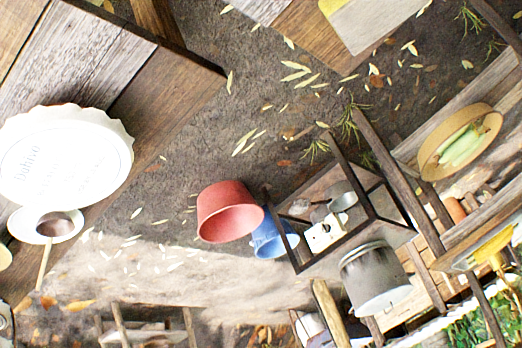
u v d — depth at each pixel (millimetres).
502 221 1353
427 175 1879
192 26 1437
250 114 1835
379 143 1831
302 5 405
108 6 1303
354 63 482
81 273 2517
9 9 460
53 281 2516
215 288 3169
